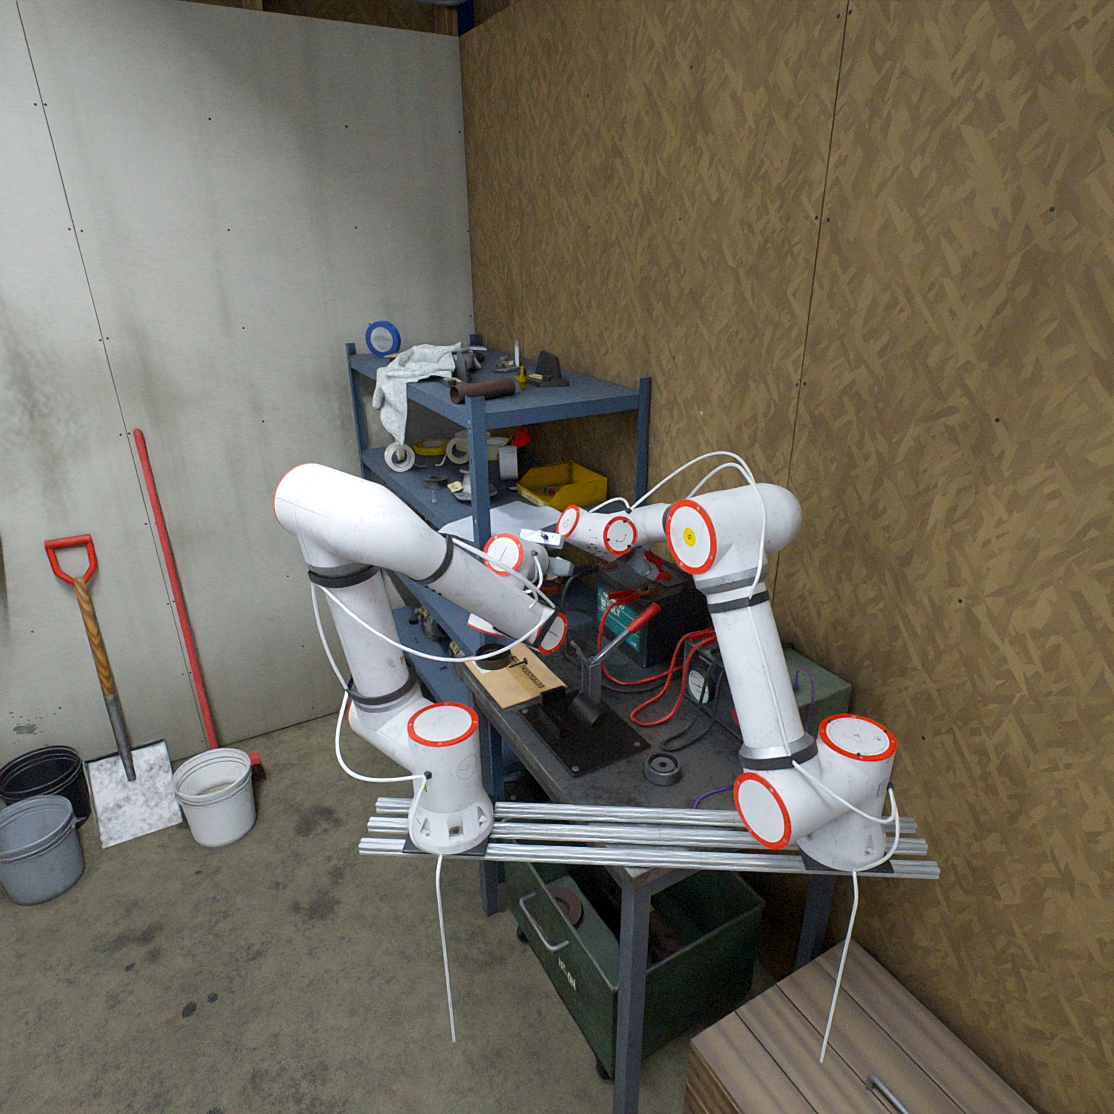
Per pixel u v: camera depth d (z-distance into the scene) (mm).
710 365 1655
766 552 1124
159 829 2443
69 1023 1840
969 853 1323
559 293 2164
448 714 1207
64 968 1980
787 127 1340
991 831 1274
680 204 1631
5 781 2387
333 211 2373
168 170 2119
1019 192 1025
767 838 1081
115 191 2075
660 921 1918
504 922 2104
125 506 2370
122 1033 1816
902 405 1253
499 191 2357
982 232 1079
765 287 1465
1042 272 1020
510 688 1686
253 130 2188
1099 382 987
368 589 1117
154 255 2174
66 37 1913
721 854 1207
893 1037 1389
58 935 2074
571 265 2075
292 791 2610
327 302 2460
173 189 2141
